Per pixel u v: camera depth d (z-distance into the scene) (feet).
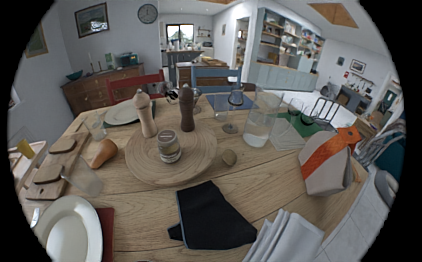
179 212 0.834
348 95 10.483
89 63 4.307
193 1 9.126
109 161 1.145
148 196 0.920
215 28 15.226
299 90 12.265
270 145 1.470
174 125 1.514
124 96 4.958
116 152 1.192
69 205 0.622
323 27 7.970
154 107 2.069
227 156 1.153
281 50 9.327
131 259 0.521
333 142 0.807
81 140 1.266
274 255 0.471
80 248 0.438
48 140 2.729
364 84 7.944
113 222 0.685
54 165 0.837
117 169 1.084
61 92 3.485
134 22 4.016
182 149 1.213
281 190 0.993
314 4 4.920
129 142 1.240
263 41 8.406
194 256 0.602
